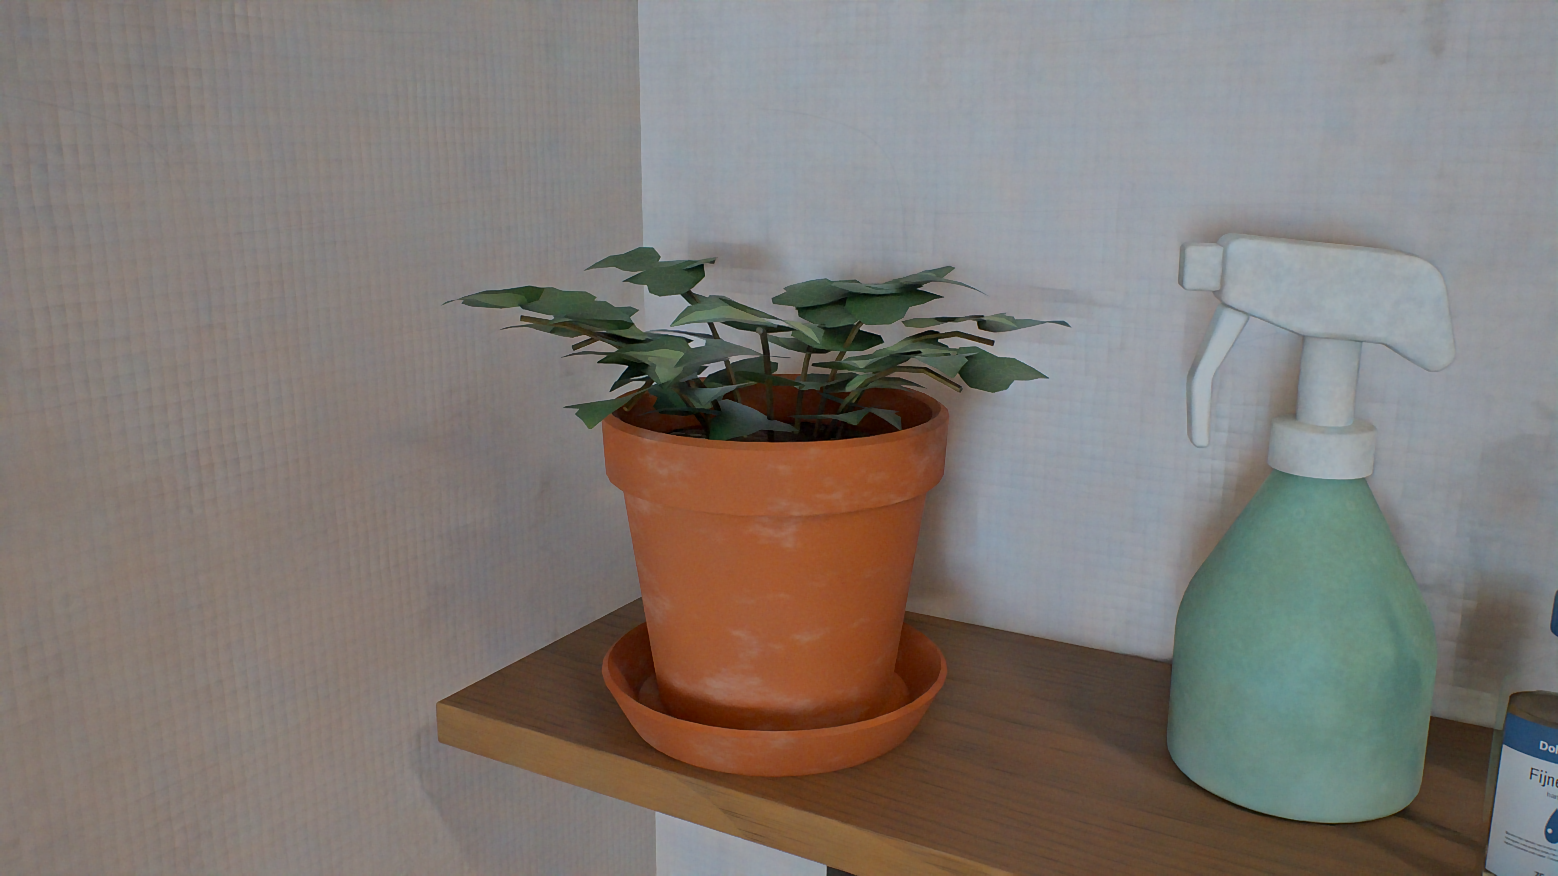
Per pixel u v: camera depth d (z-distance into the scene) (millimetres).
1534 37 441
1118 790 442
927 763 461
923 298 508
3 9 366
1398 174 470
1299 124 484
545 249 582
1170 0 498
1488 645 486
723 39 601
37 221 381
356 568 506
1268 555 422
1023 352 557
